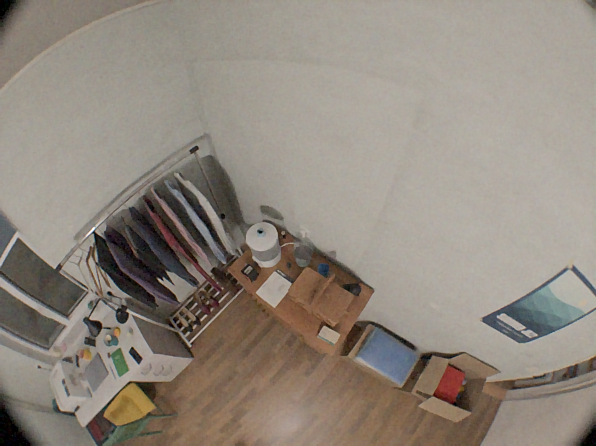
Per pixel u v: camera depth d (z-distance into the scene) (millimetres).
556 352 336
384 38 366
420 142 496
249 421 1193
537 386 642
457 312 788
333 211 958
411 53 354
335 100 583
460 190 490
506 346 631
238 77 762
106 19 357
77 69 401
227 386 1411
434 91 382
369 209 797
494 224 456
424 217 639
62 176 576
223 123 1082
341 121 623
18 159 270
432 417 1087
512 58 195
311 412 1284
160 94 912
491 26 182
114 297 1139
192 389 1332
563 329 300
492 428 694
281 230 1431
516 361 606
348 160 711
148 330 1218
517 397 755
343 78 515
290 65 584
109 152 806
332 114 626
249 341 1731
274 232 1130
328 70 524
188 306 1912
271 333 1795
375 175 676
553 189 261
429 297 873
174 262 1000
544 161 257
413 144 514
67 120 489
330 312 925
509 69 217
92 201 809
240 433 1094
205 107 1096
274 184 1146
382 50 392
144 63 715
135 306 1369
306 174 913
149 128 969
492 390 1067
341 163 742
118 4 315
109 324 1034
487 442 572
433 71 350
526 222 366
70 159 593
